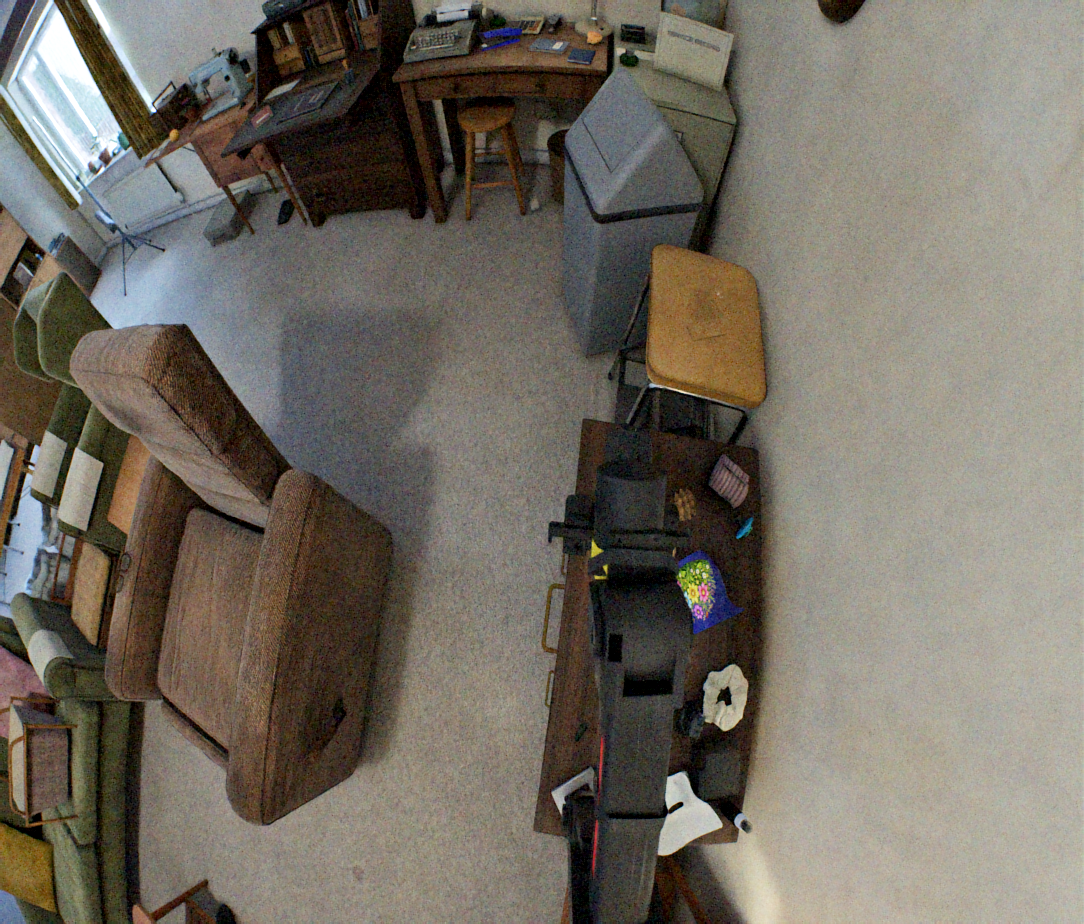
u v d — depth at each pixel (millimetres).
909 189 368
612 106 914
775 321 895
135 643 744
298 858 992
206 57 1308
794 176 750
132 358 456
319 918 910
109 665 670
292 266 1903
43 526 1151
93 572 1029
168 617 856
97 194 1960
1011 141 158
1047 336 159
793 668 646
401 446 1492
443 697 1198
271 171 2113
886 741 347
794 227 774
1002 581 213
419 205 1838
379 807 1074
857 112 464
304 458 1506
